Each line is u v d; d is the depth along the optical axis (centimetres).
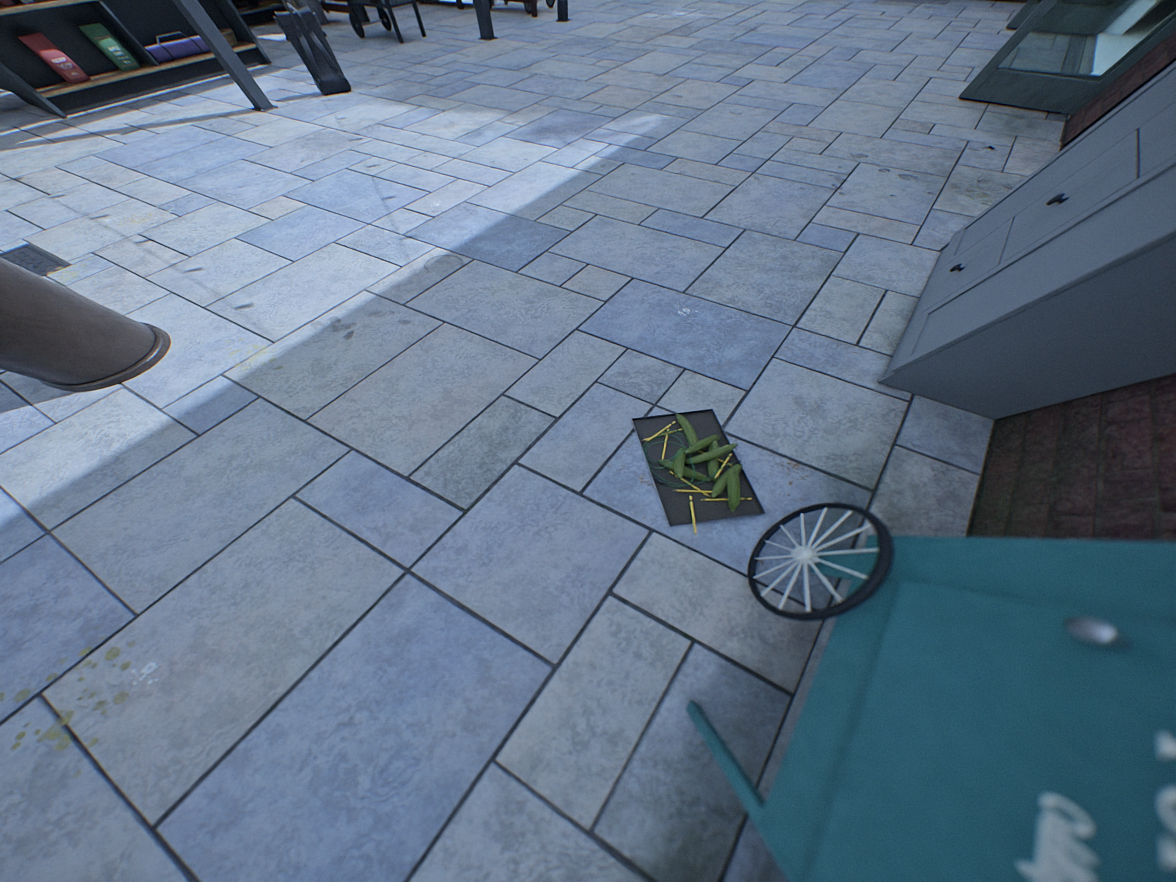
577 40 333.1
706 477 96.3
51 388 120.1
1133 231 65.0
